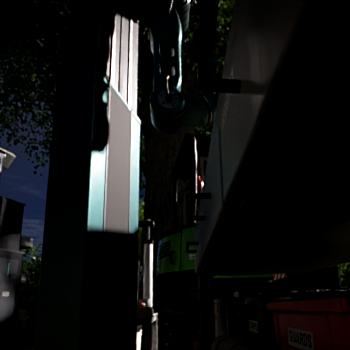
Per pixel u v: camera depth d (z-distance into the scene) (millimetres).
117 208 705
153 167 7207
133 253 770
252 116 225
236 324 2534
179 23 750
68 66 672
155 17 735
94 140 631
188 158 3518
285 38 154
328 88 169
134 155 825
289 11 148
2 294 1935
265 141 242
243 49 252
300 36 147
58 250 581
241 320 2552
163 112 685
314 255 790
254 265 939
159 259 2953
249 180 340
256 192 321
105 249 638
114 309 655
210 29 208
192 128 7943
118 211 709
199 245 882
